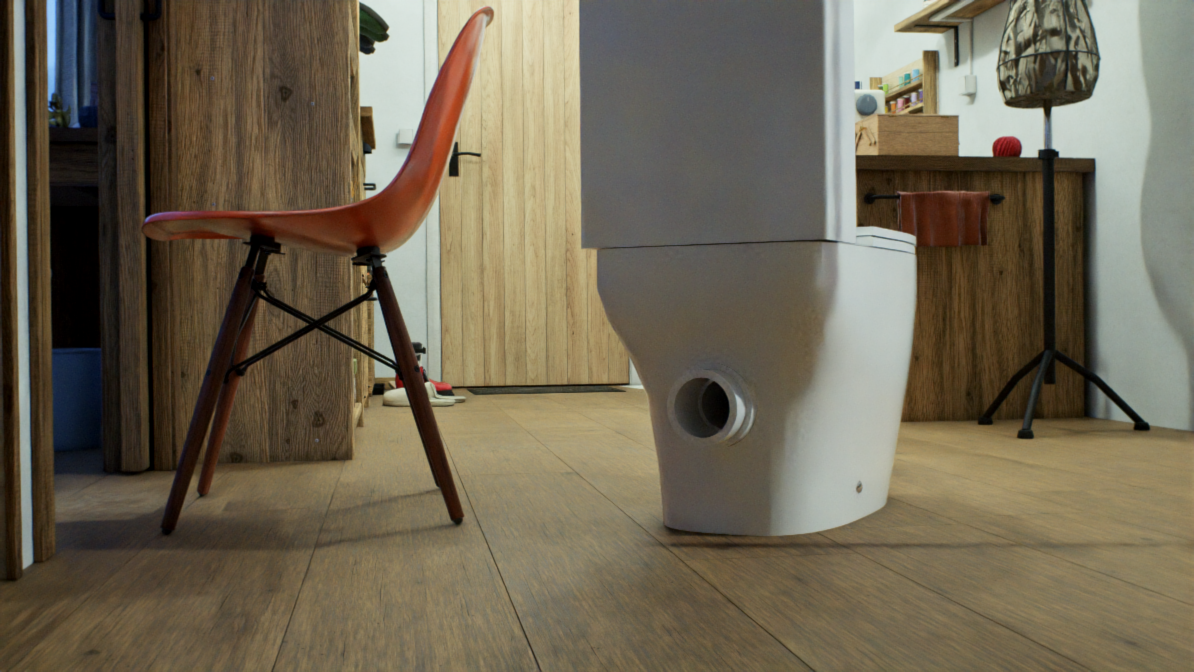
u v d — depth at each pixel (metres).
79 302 3.789
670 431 1.863
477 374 5.740
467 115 5.719
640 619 1.311
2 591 1.471
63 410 3.076
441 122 2.001
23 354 1.620
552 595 1.429
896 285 1.967
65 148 3.045
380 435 3.433
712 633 1.249
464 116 5.717
